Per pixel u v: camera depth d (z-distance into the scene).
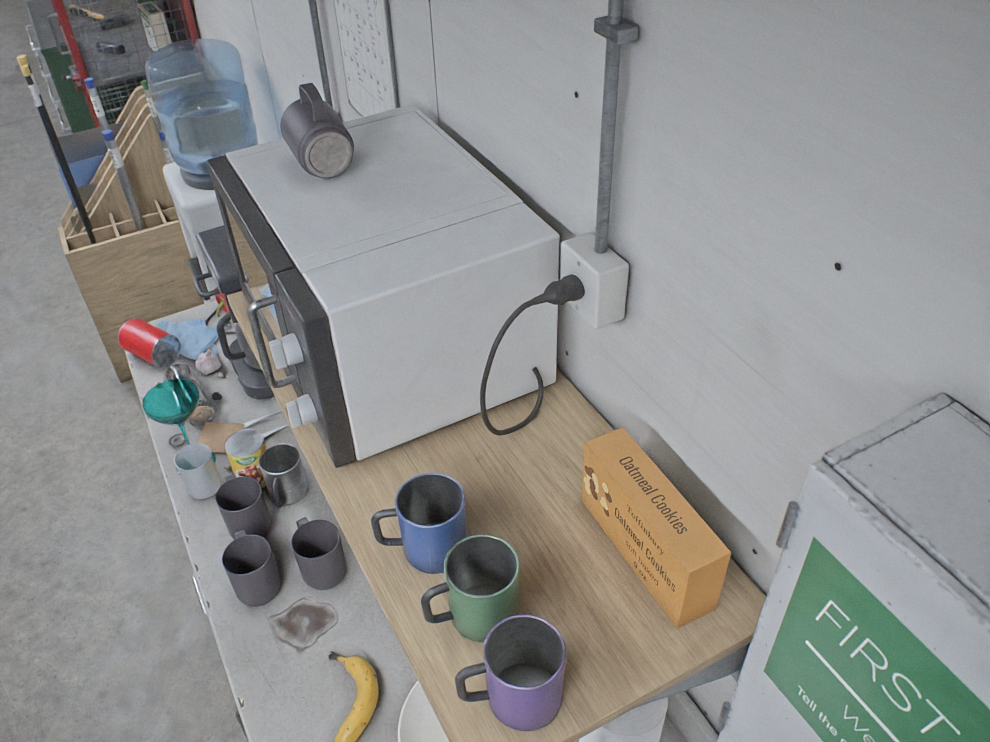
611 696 0.886
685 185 0.854
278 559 1.570
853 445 0.606
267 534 1.614
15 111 5.422
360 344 1.017
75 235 3.042
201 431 1.833
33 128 5.209
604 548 1.028
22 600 2.604
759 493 0.921
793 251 0.746
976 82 0.539
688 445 1.022
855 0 0.600
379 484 1.122
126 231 3.119
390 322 1.019
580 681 0.900
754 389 0.866
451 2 1.193
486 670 0.827
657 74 0.833
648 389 1.064
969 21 0.529
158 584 2.629
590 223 1.054
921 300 0.638
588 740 1.134
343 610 1.481
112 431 3.152
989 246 0.571
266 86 2.496
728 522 0.999
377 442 1.131
